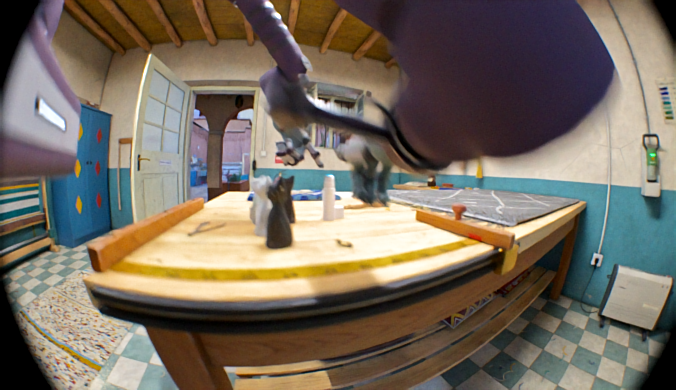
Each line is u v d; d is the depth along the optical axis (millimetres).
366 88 3127
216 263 232
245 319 171
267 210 369
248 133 10366
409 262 277
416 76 72
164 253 225
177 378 165
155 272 169
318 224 477
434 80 63
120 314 107
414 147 114
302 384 491
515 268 491
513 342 729
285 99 89
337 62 2926
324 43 2552
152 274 163
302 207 690
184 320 142
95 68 1242
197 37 2074
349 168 3125
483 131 61
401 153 129
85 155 1229
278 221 311
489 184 1855
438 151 94
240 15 1863
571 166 1028
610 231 670
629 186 534
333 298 193
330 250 320
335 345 284
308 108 103
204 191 7324
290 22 2034
